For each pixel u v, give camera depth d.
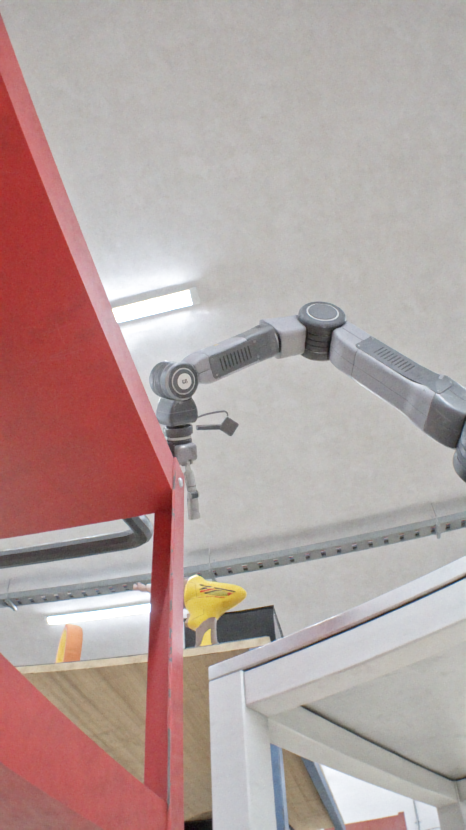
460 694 0.625
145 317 3.046
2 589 4.407
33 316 0.486
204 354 0.992
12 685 0.248
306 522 4.020
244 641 0.885
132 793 0.335
